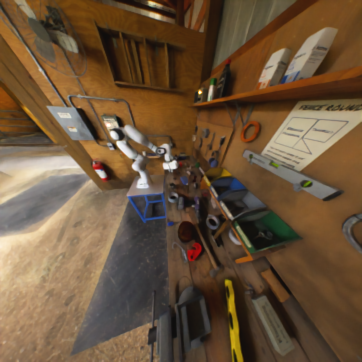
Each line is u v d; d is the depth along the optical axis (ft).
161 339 0.950
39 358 2.241
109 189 6.945
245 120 2.025
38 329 2.526
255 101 1.634
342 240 1.009
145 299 3.028
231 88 2.348
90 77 3.348
